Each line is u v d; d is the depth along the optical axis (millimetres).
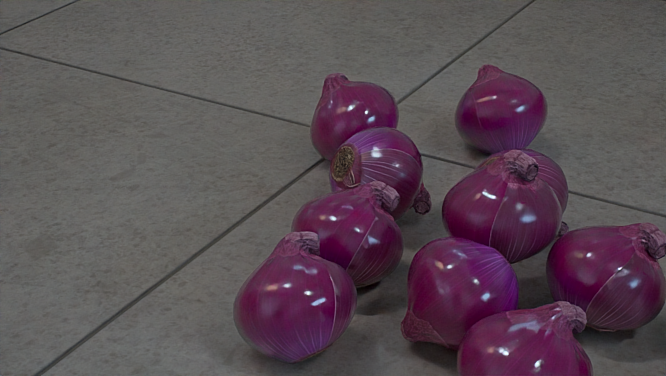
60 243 819
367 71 1080
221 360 695
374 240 716
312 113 1001
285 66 1096
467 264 655
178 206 862
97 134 975
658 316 723
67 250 811
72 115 1010
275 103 1022
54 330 726
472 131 892
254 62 1106
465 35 1155
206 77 1077
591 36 1144
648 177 884
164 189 886
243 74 1081
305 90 1045
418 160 799
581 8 1214
